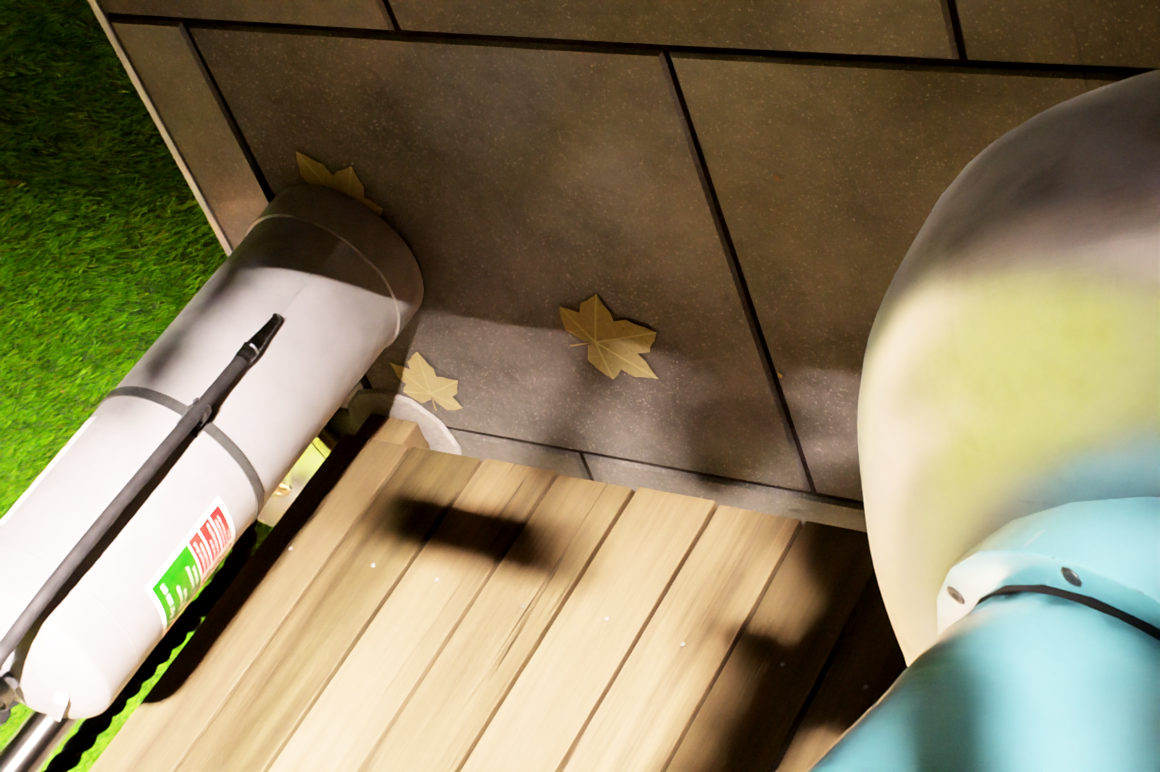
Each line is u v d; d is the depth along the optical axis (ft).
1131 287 1.470
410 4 6.746
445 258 7.645
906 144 6.125
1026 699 1.487
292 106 7.440
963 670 1.547
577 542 7.656
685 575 7.373
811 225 6.568
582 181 6.957
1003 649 1.540
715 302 7.070
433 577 7.754
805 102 6.201
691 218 6.823
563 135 6.838
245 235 8.182
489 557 7.739
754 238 6.742
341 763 7.236
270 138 7.642
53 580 6.501
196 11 7.313
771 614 7.118
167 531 6.880
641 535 7.582
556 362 7.772
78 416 10.056
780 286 6.848
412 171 7.369
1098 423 1.531
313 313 7.392
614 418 7.848
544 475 7.967
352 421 8.770
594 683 7.144
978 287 1.560
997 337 1.559
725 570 7.332
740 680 6.953
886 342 1.666
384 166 7.428
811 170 6.393
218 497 7.034
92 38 7.774
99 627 6.676
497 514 7.892
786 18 6.004
